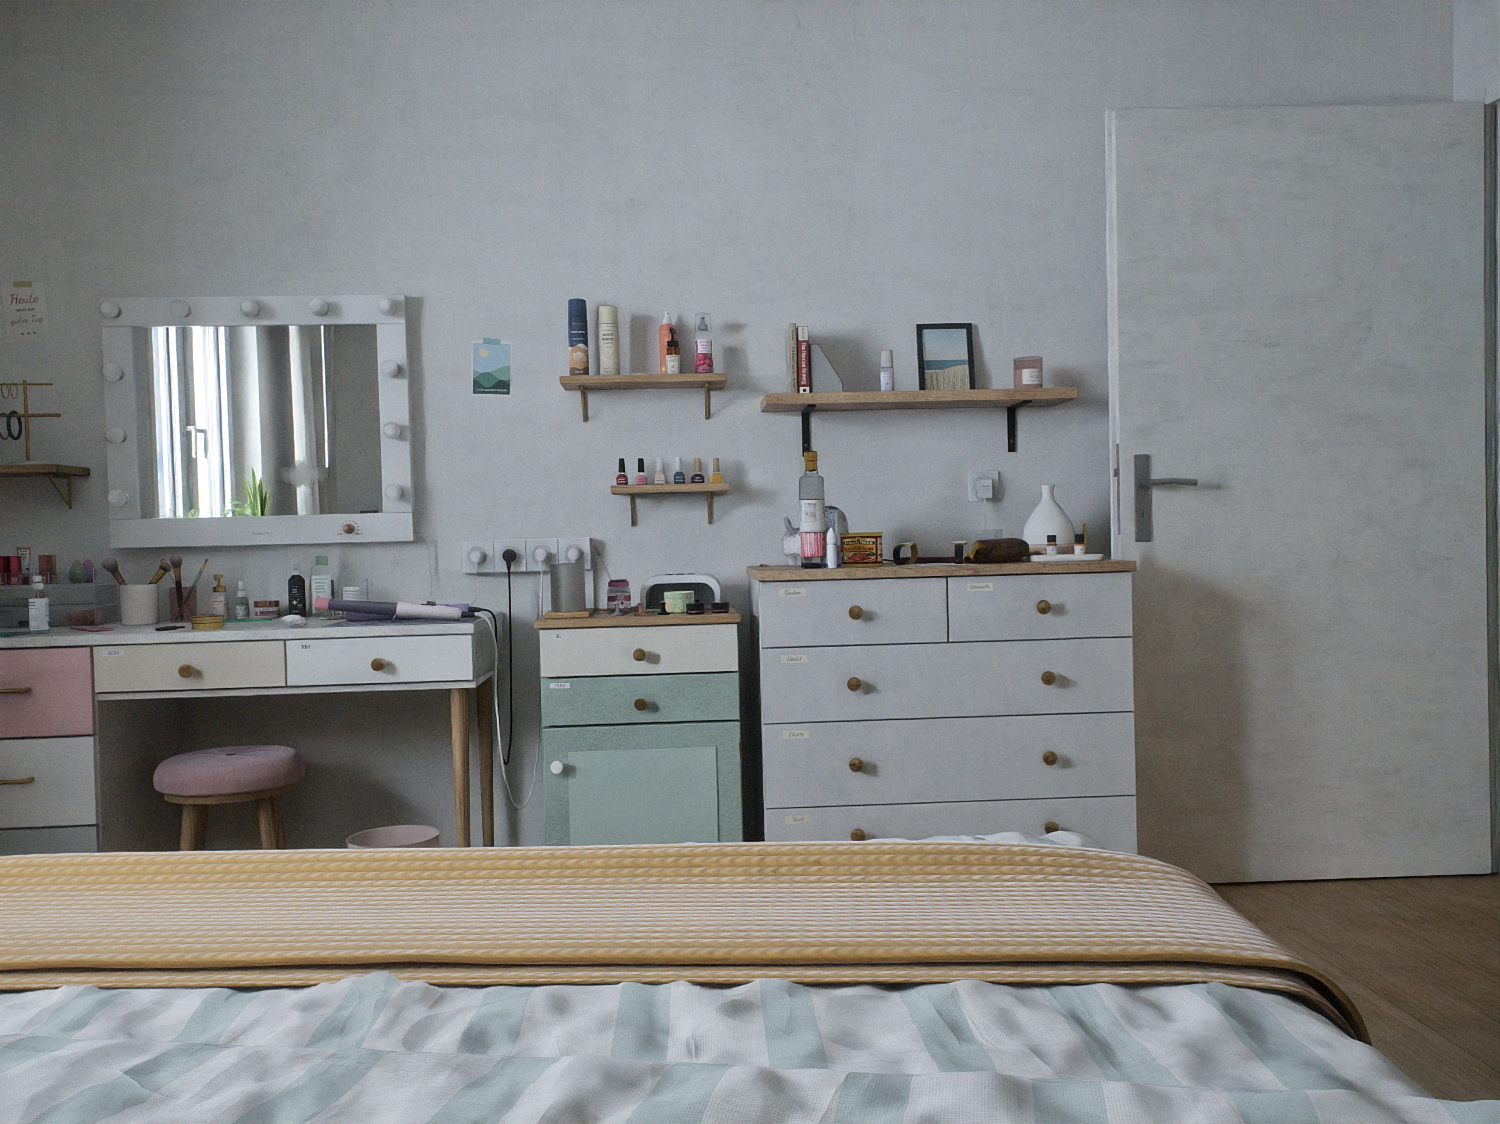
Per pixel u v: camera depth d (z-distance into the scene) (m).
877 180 3.378
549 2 3.316
